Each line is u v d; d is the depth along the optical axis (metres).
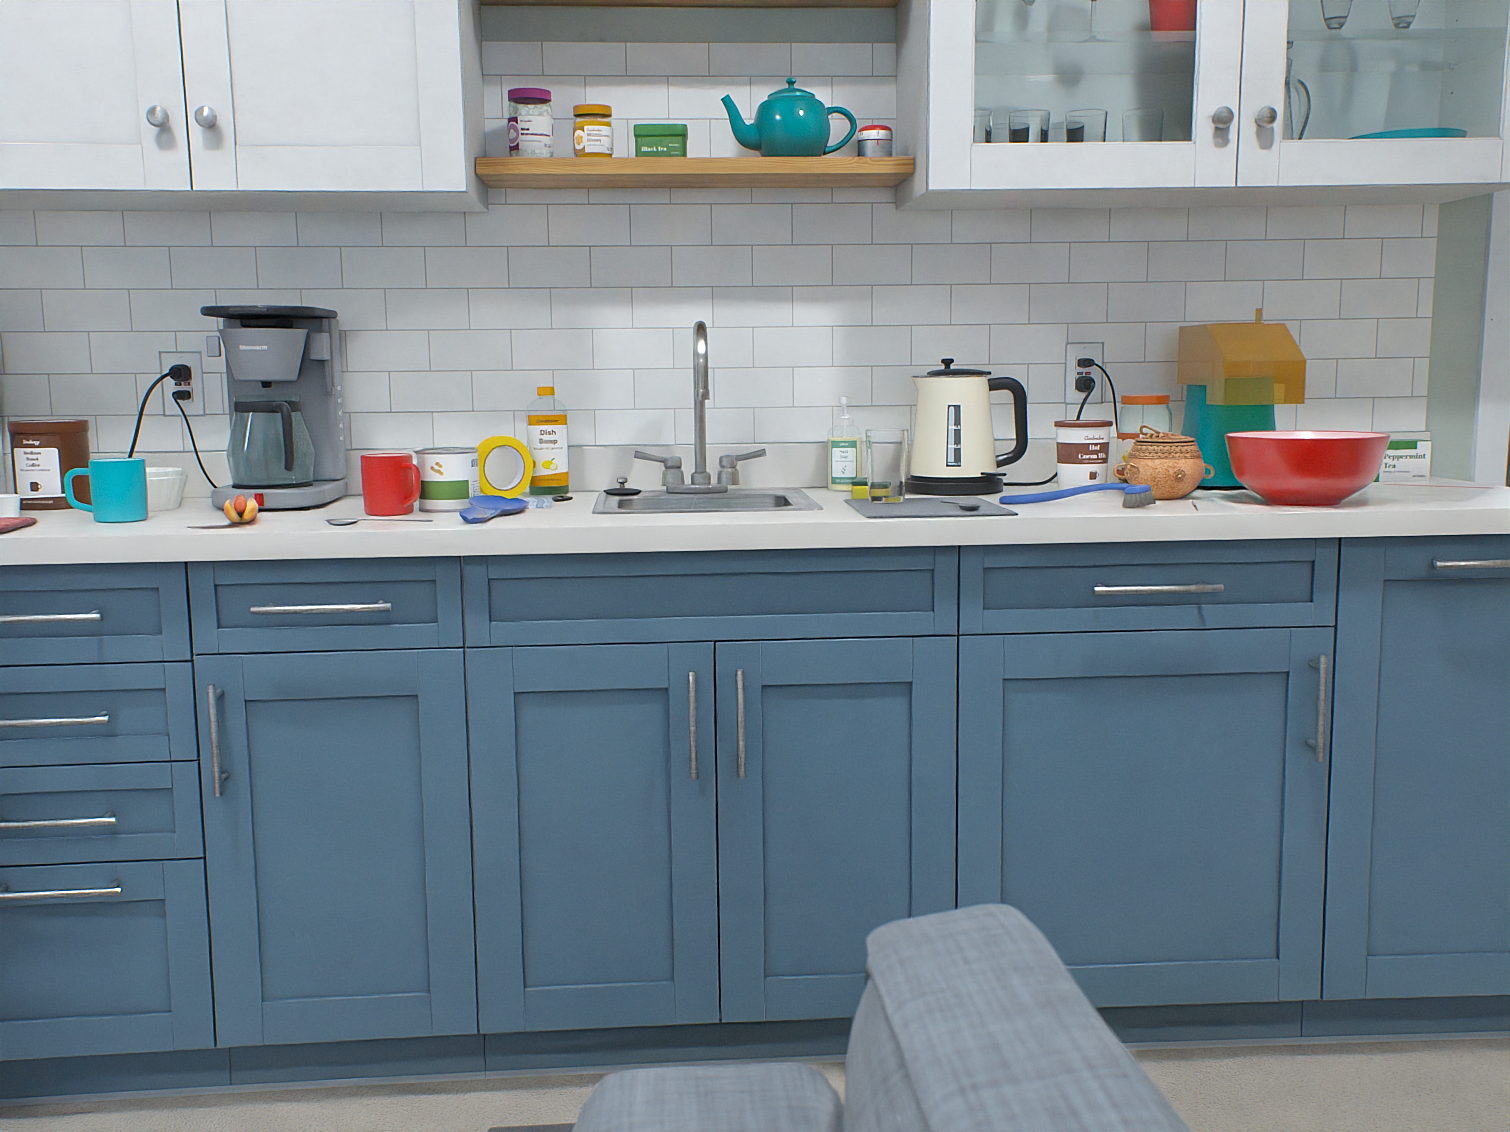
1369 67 2.667
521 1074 2.332
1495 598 2.277
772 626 2.194
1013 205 2.643
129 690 2.147
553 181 2.546
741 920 2.256
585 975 2.259
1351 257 2.770
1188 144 2.407
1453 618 2.277
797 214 2.685
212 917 2.196
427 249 2.647
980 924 0.657
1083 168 2.400
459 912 2.222
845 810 2.251
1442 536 2.249
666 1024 2.271
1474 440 2.837
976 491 2.533
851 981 2.283
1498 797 2.324
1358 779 2.295
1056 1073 0.520
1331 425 2.813
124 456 2.639
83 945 2.196
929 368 2.743
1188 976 2.322
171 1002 2.211
